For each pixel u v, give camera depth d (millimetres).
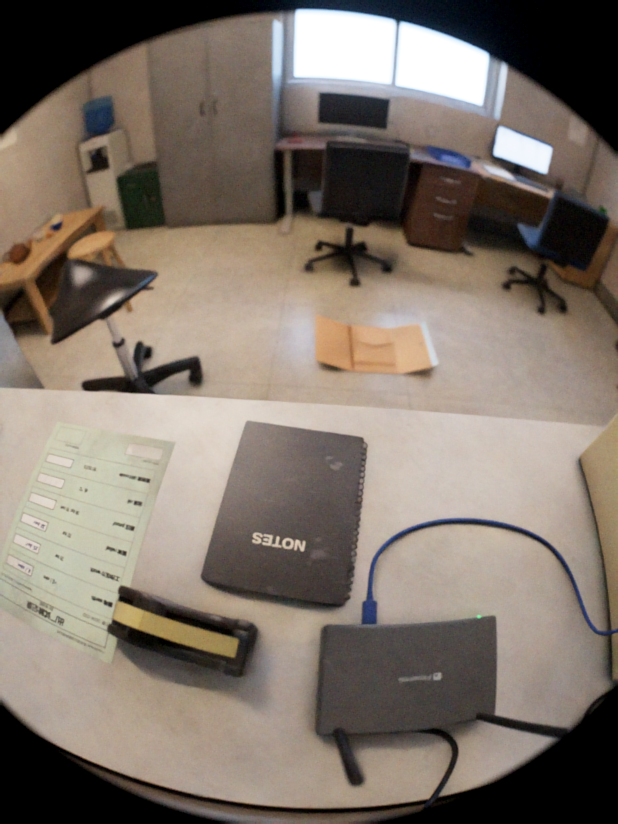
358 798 205
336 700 258
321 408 503
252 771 228
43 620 304
